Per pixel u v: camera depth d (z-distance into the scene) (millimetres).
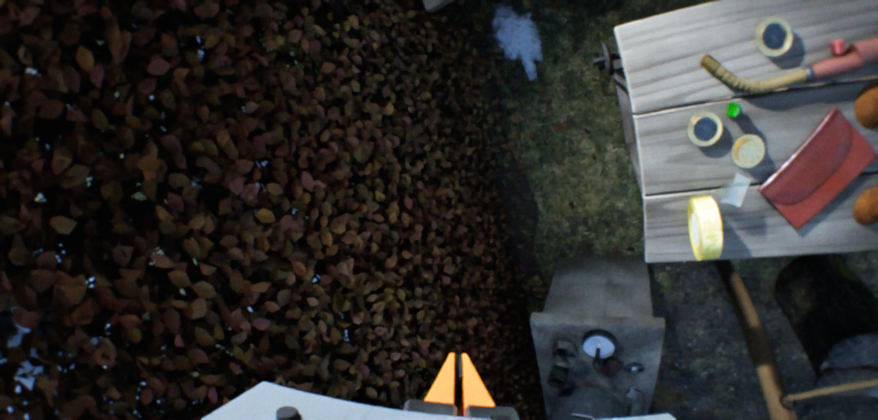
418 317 823
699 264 1001
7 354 177
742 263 875
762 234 270
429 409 83
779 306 798
